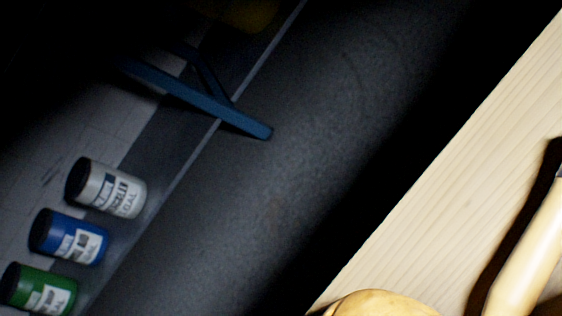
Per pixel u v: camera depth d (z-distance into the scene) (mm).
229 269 2043
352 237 1696
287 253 1865
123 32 2308
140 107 2483
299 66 2155
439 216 474
